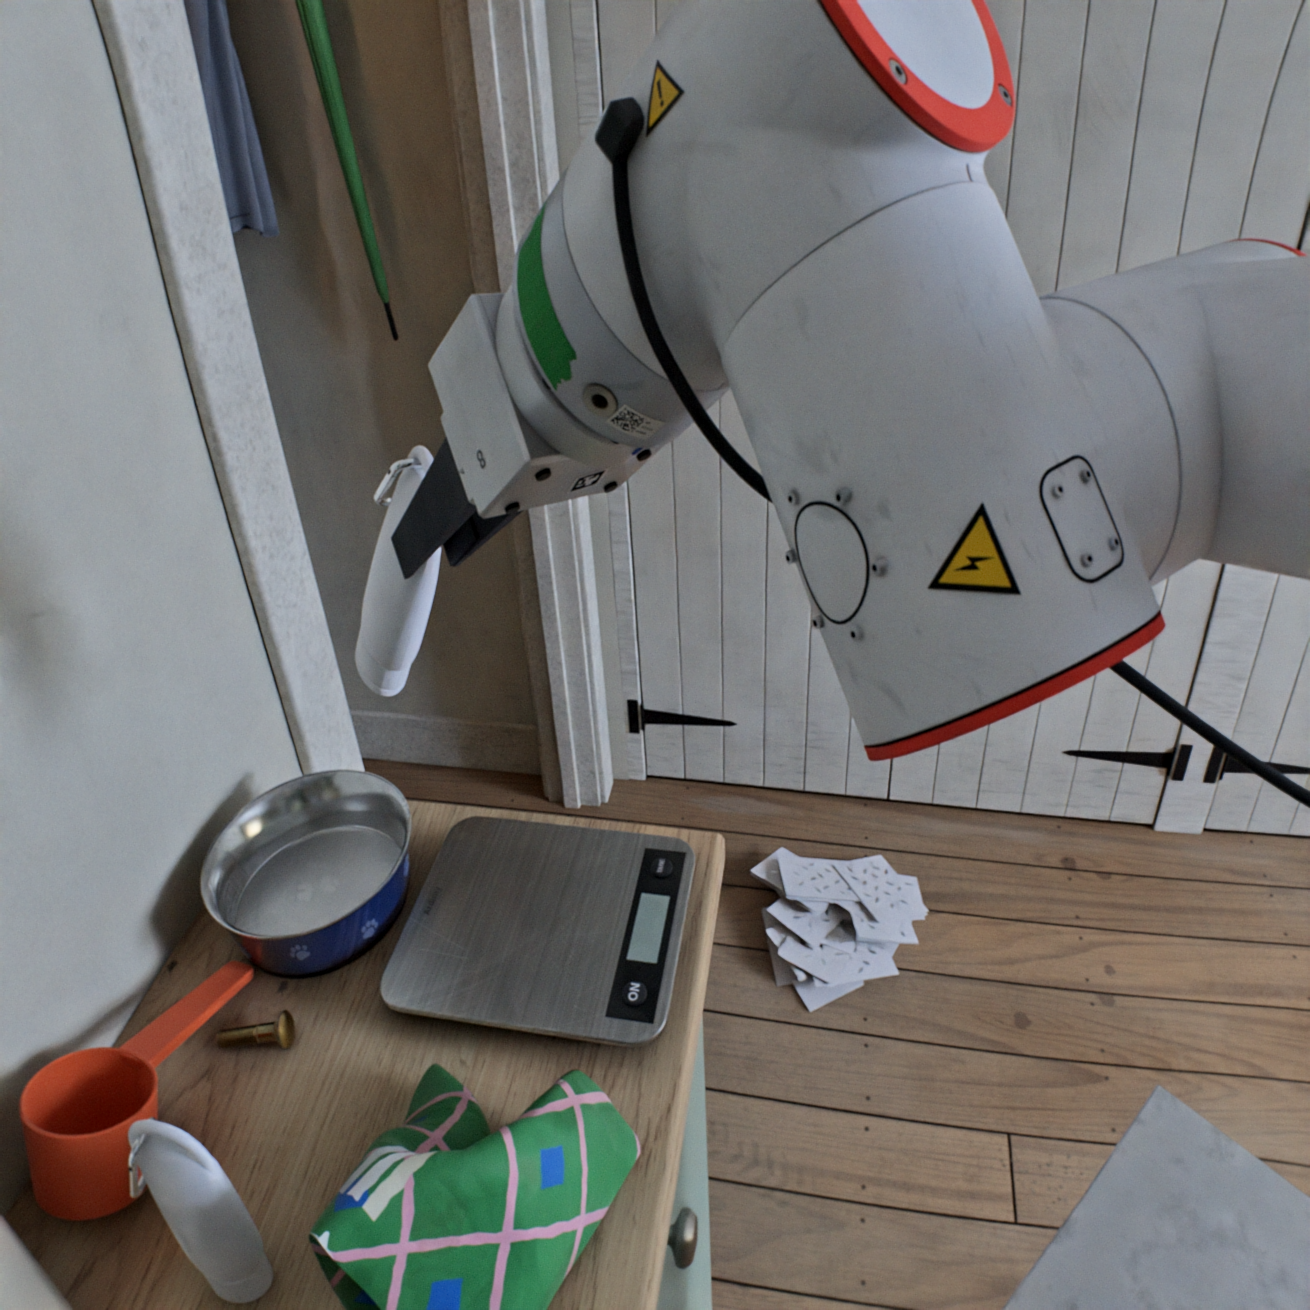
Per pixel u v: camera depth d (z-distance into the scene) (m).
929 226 0.211
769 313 0.224
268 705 0.831
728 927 1.813
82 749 0.617
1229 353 0.235
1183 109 1.309
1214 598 1.670
